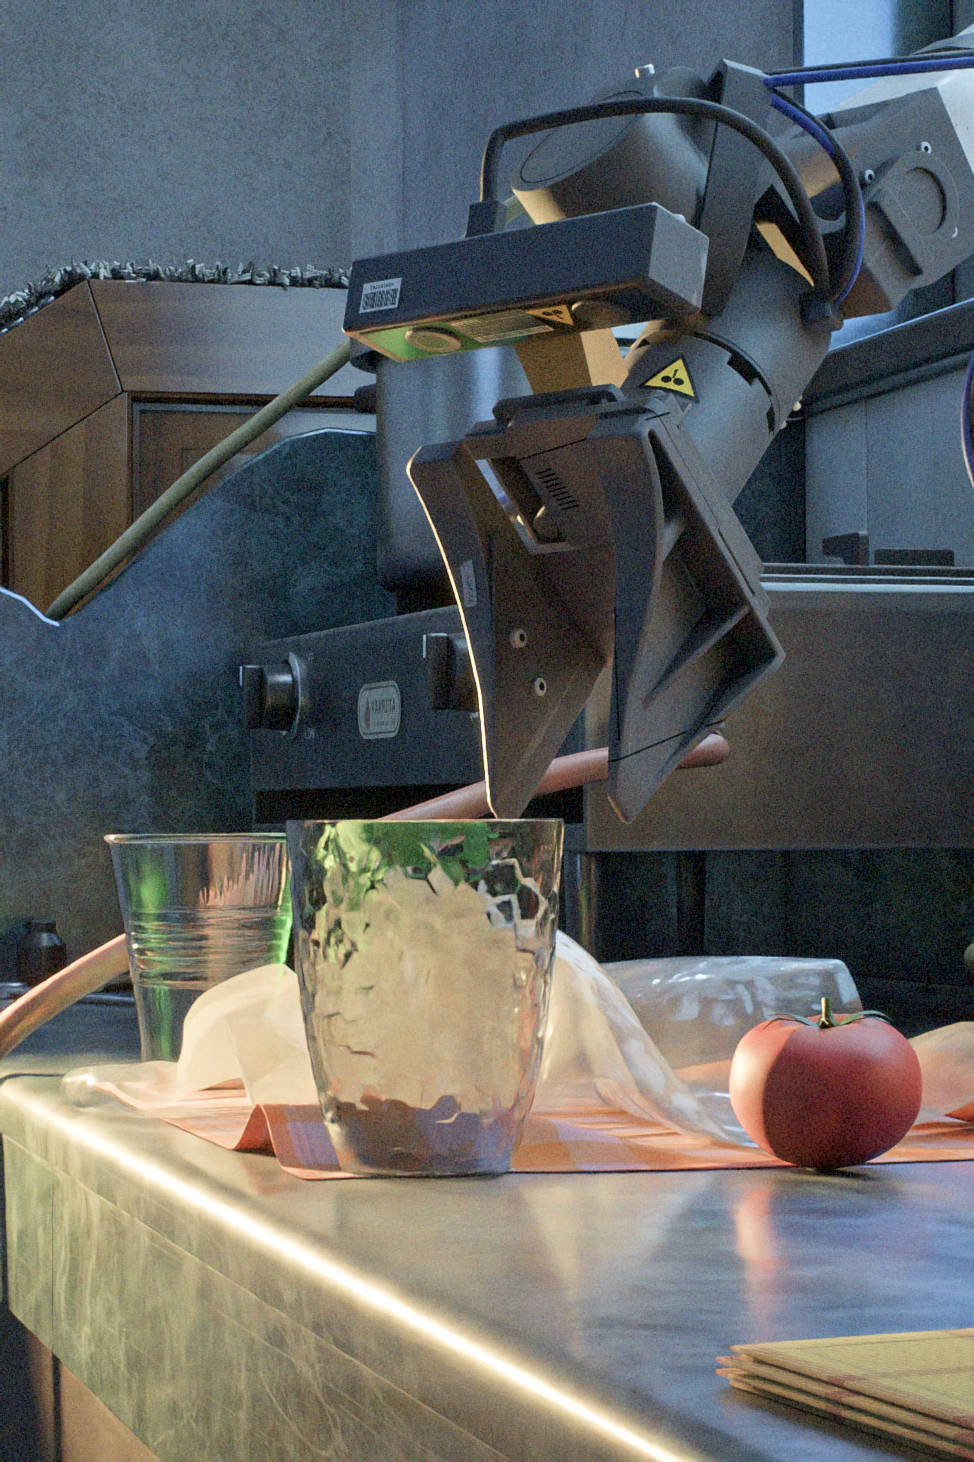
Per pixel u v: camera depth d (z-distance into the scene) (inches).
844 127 47.25
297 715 84.02
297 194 141.29
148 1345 43.47
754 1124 40.58
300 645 84.29
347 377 108.21
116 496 106.16
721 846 66.23
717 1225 35.53
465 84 131.49
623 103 43.69
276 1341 36.11
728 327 44.99
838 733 67.07
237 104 140.71
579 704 44.99
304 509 92.48
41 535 105.51
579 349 43.02
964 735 67.93
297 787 84.54
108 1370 46.43
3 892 90.07
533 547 44.78
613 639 45.08
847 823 67.09
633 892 94.70
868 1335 25.91
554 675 44.60
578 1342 27.68
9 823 90.15
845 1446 23.04
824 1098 40.03
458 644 70.14
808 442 96.18
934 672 67.76
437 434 83.36
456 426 83.06
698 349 44.69
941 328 84.43
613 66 113.67
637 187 44.03
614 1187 39.23
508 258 42.35
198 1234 39.85
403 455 84.25
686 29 106.55
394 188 141.31
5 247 138.02
